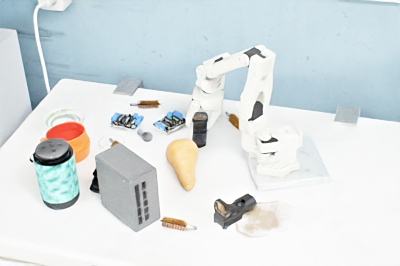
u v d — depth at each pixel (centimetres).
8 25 195.3
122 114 169.1
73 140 152.7
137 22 182.6
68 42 192.5
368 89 173.7
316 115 167.8
